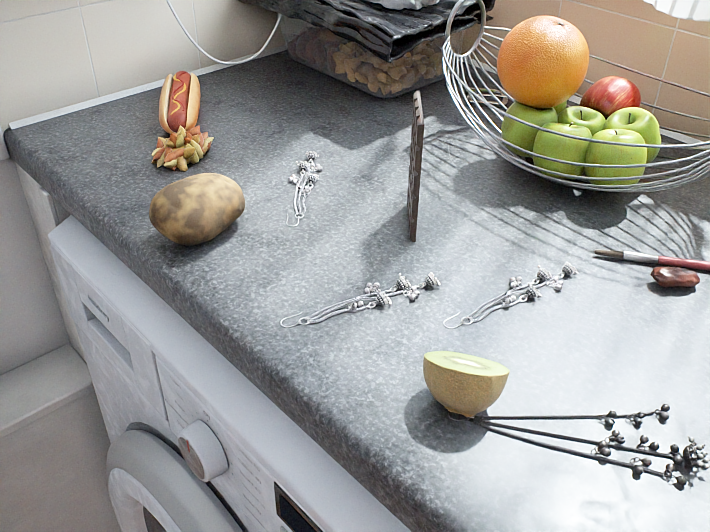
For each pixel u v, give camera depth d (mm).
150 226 682
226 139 830
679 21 791
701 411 500
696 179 642
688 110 824
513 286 606
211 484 745
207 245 657
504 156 742
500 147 821
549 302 595
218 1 962
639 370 532
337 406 500
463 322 571
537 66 702
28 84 841
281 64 1023
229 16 984
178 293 612
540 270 616
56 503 1059
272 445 568
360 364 534
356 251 652
